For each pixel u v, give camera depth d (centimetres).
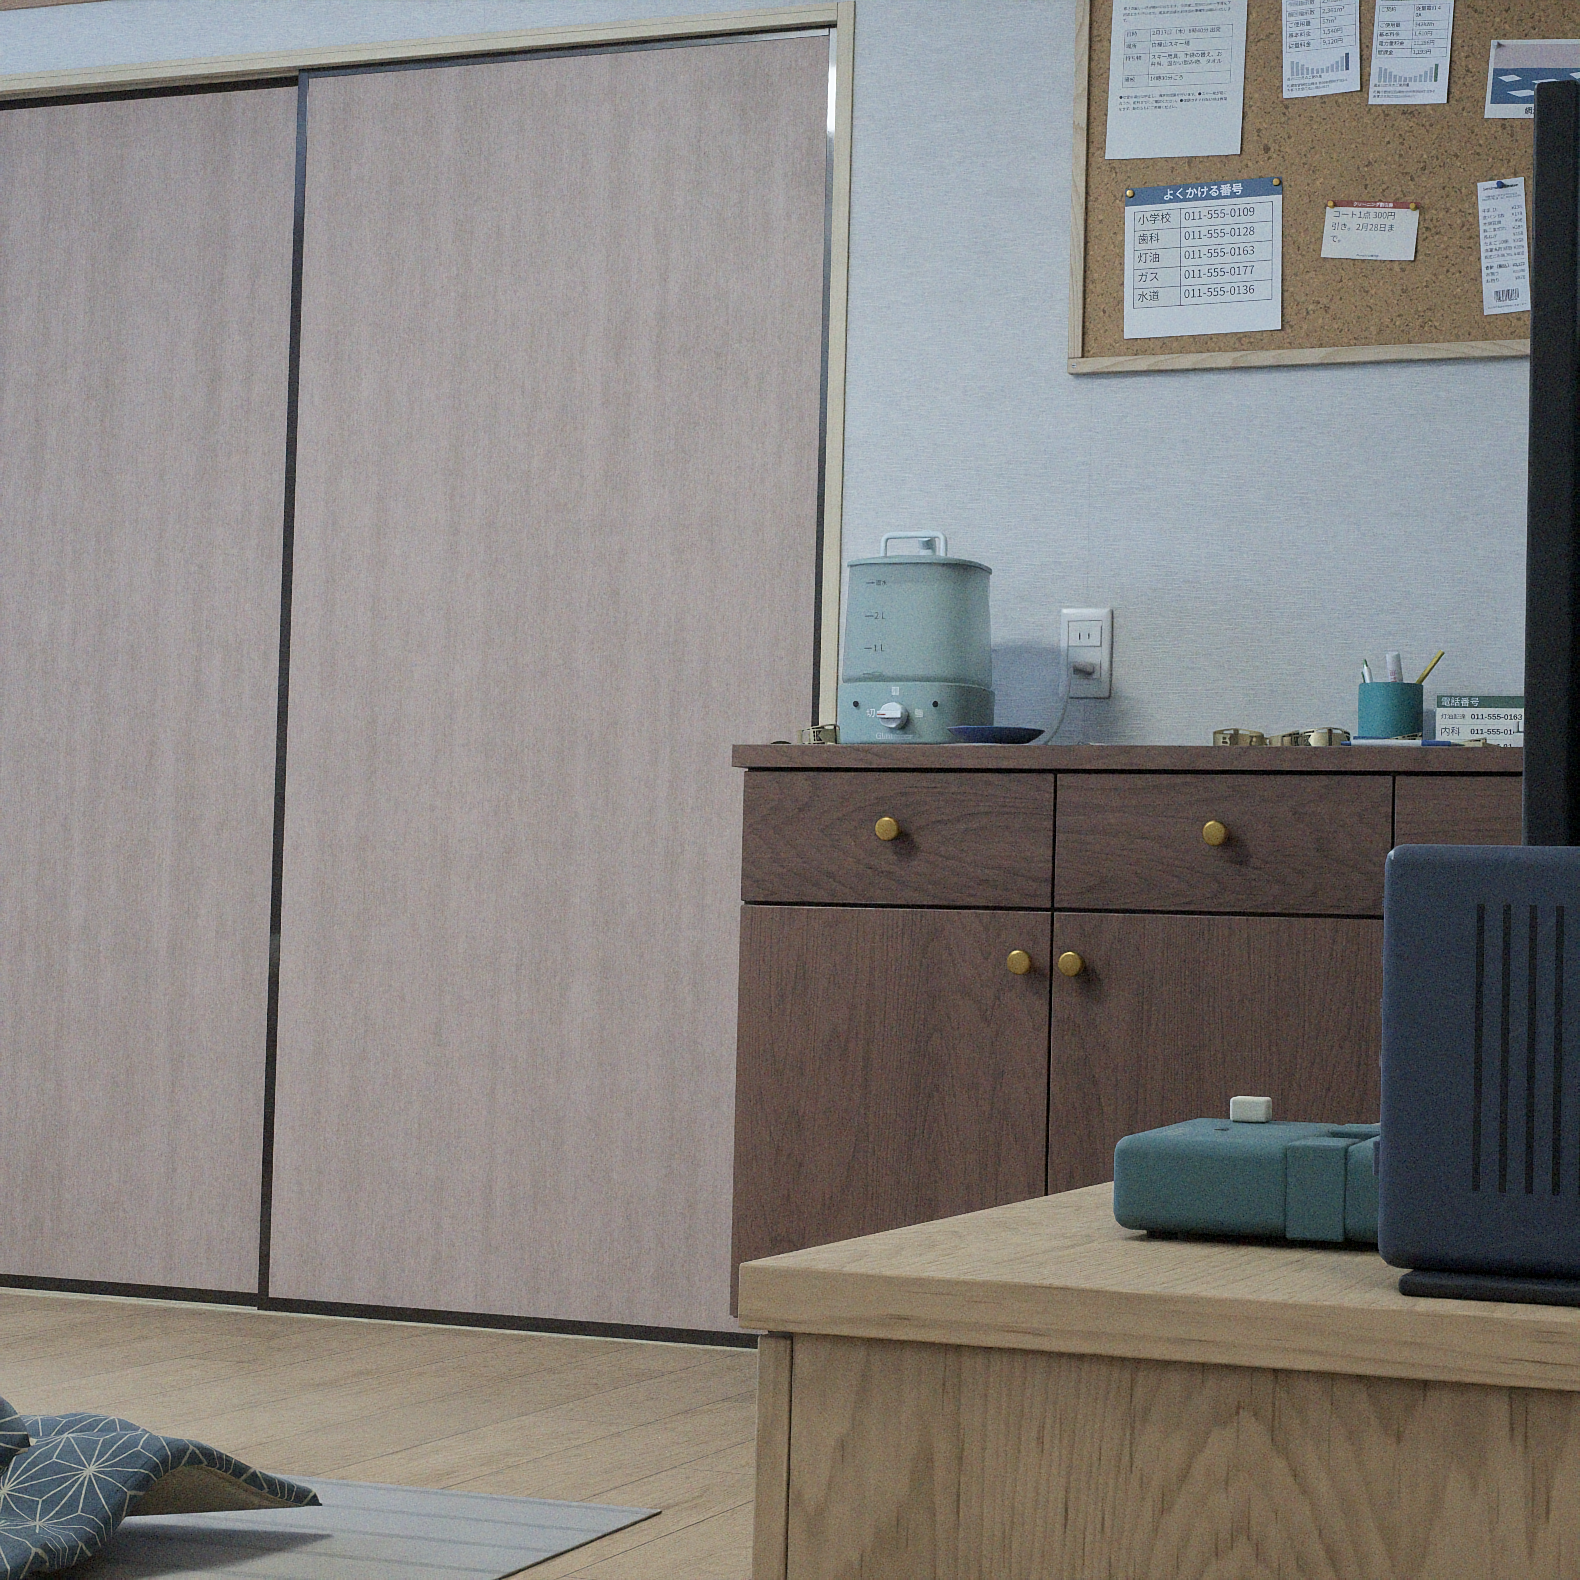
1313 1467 122.0
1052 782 384.2
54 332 499.1
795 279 450.3
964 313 439.0
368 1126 468.3
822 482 447.1
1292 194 421.8
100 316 496.1
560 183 464.5
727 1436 368.7
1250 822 375.2
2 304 502.9
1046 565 432.9
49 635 496.6
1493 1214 124.6
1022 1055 383.9
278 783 476.5
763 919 397.0
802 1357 129.7
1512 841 364.0
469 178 470.0
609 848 456.4
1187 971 377.1
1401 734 403.1
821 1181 392.5
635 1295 451.5
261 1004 479.6
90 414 495.9
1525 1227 124.1
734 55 455.4
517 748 462.5
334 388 476.5
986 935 386.3
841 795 394.0
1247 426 423.7
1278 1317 121.7
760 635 449.5
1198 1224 143.3
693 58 457.7
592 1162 454.9
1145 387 429.0
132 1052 487.4
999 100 438.6
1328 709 417.8
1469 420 413.0
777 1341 130.3
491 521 465.9
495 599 465.0
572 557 460.8
